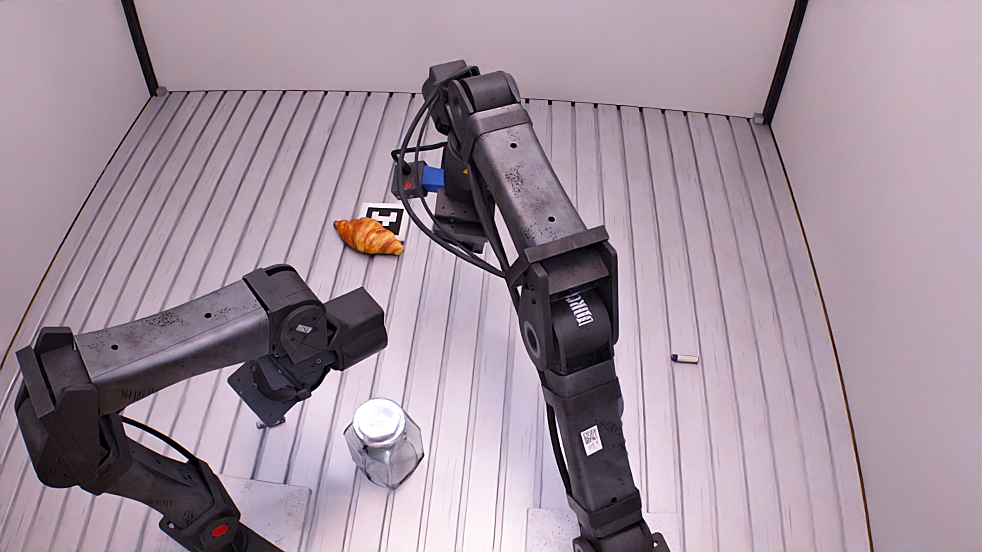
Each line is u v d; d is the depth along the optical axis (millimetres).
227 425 969
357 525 880
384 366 1044
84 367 518
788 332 1092
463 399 1010
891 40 887
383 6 1331
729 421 987
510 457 951
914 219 835
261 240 1205
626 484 712
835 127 1107
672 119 1449
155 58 1438
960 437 678
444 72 804
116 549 828
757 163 1365
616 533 719
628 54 1376
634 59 1384
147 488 614
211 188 1292
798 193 1280
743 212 1271
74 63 1168
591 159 1356
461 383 1027
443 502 906
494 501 908
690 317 1111
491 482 926
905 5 835
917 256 824
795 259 1197
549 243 620
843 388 1954
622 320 1106
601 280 641
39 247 1122
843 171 1074
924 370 783
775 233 1237
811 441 961
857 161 1020
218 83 1490
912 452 785
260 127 1414
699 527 881
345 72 1457
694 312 1133
